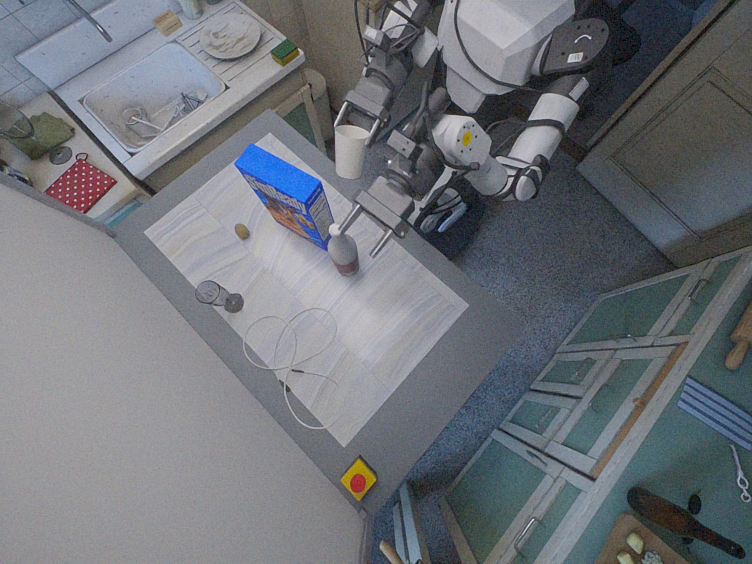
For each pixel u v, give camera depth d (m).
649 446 0.803
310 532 0.575
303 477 0.723
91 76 1.143
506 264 1.857
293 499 0.618
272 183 0.713
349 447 0.844
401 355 0.912
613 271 1.852
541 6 0.634
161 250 0.995
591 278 1.838
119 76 1.149
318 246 1.003
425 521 1.492
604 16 1.765
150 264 0.983
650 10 2.457
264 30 1.217
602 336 1.374
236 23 1.209
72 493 0.316
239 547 0.424
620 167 1.791
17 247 0.573
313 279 0.973
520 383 1.671
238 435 0.649
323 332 0.928
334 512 0.705
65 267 0.646
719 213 1.523
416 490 1.528
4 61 1.008
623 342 1.196
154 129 1.280
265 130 1.128
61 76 1.112
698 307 1.015
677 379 0.852
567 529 0.762
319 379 0.891
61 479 0.319
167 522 0.372
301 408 0.870
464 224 1.740
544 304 1.792
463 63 0.752
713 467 0.791
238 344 0.917
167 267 0.980
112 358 0.532
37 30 1.015
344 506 0.768
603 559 0.721
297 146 1.110
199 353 0.821
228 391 0.776
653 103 1.483
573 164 2.056
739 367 0.860
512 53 0.655
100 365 0.496
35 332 0.446
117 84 1.160
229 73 1.161
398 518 1.323
